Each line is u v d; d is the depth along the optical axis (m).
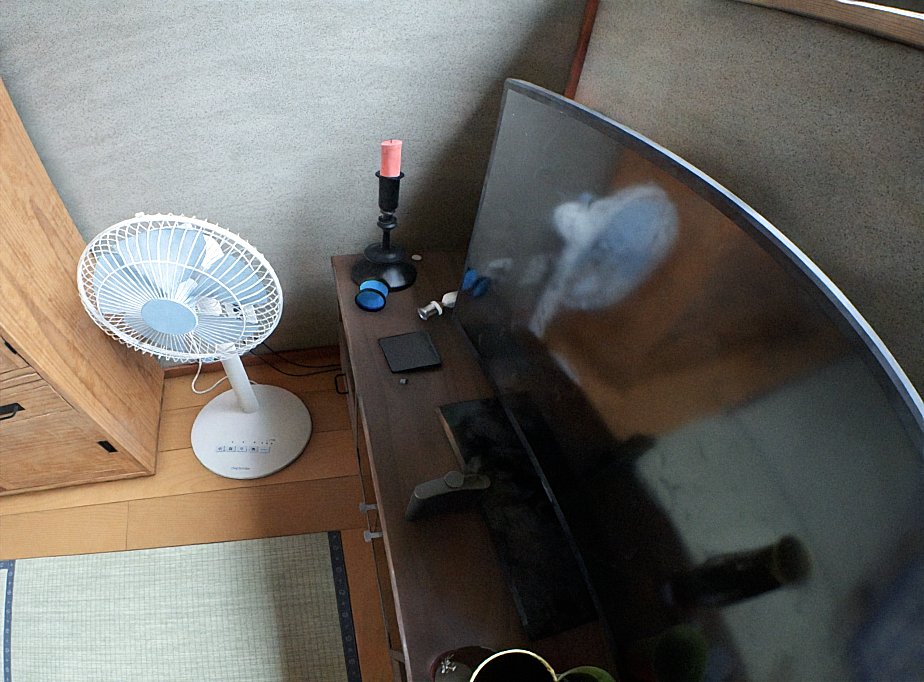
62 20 0.252
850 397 0.136
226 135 0.572
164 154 0.583
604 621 0.452
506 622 0.513
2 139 0.376
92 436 0.836
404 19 0.366
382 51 0.432
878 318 0.195
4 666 0.879
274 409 1.139
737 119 0.235
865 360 0.120
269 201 0.735
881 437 0.121
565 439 0.458
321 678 0.890
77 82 0.383
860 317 0.120
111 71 0.385
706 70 0.220
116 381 0.875
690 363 0.255
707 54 0.199
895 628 0.113
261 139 0.593
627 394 0.336
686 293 0.233
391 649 0.812
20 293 0.523
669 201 0.206
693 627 0.304
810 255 0.249
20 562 1.004
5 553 1.014
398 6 0.340
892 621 0.116
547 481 0.525
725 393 0.232
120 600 0.965
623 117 0.414
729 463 0.244
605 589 0.441
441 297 0.760
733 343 0.211
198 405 1.201
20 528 1.046
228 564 1.004
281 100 0.517
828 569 0.168
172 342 0.735
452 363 0.688
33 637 0.918
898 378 0.103
